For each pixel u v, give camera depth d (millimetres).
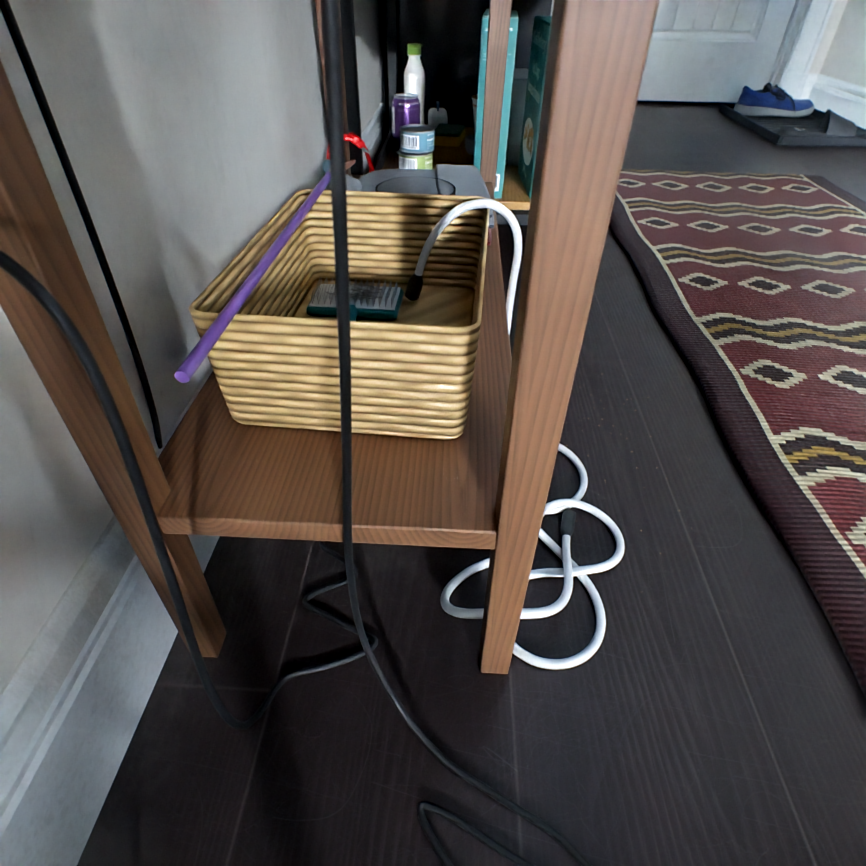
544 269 233
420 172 797
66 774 347
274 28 702
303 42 830
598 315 935
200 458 397
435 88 1555
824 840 377
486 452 405
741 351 834
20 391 314
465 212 549
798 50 2178
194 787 396
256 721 430
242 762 408
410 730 426
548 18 1003
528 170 1097
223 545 559
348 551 330
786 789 399
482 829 379
